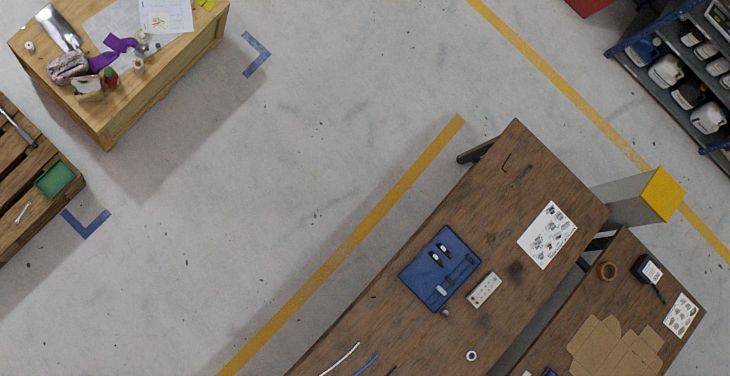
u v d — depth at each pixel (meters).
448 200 3.952
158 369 4.581
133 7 4.447
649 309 3.768
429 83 5.042
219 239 4.790
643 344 3.715
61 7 4.451
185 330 4.644
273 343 4.618
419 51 5.100
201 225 4.814
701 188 4.823
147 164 4.916
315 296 4.692
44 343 4.624
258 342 4.620
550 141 4.931
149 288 4.713
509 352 4.571
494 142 4.061
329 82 5.048
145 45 4.273
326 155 4.924
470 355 3.736
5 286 4.716
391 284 3.842
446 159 4.909
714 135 4.801
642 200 3.622
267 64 5.082
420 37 5.125
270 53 5.101
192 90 5.040
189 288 4.712
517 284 3.828
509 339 3.752
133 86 4.329
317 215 4.824
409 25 5.148
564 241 3.881
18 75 5.070
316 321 4.651
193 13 4.438
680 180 4.842
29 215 4.408
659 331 3.733
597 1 4.875
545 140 4.933
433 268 3.856
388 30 5.139
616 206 3.881
